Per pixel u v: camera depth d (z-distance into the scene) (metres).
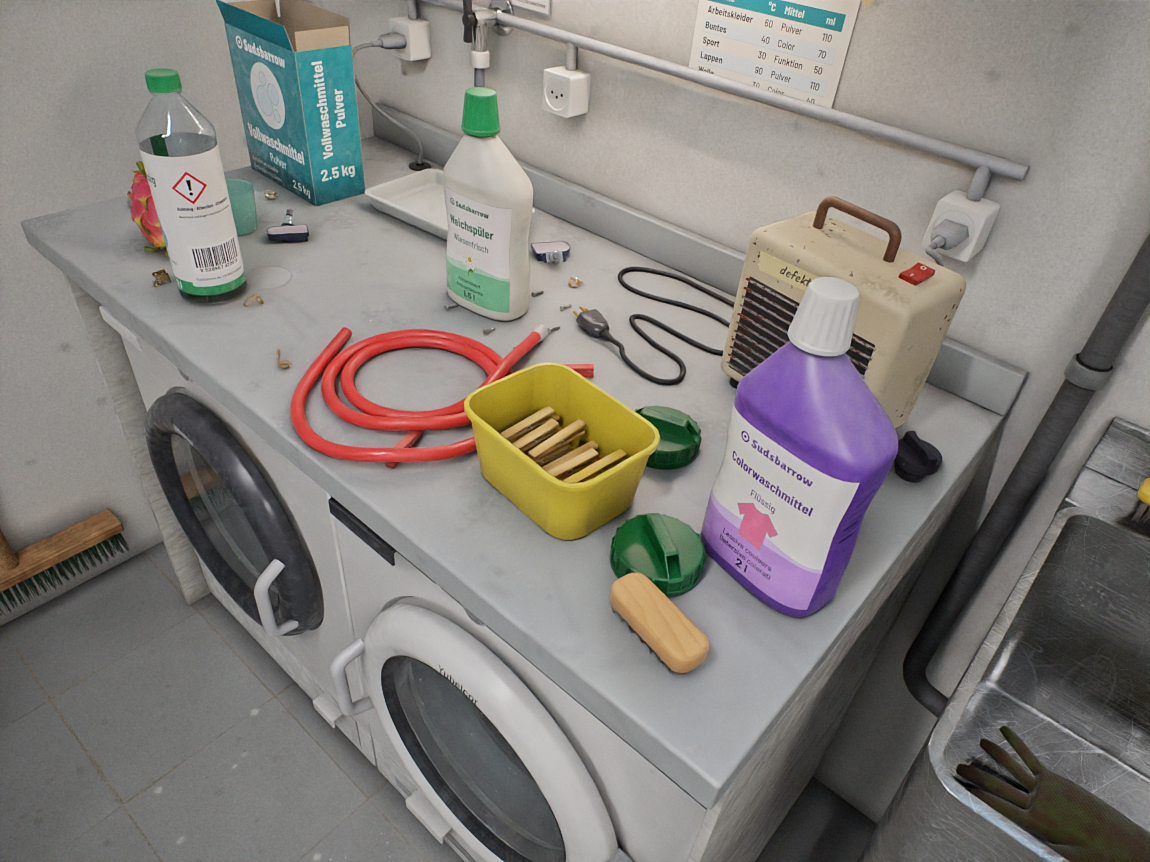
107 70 1.312
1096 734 0.948
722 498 0.681
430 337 0.952
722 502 0.682
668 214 1.163
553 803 0.838
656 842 0.821
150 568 1.784
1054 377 0.903
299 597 1.179
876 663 1.281
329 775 1.447
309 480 1.027
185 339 0.933
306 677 1.497
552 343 0.991
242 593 1.381
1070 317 0.864
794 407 0.581
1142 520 0.846
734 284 1.116
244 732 1.498
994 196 0.861
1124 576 0.850
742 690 0.618
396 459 0.765
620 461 0.762
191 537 1.416
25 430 1.487
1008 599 0.742
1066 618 0.913
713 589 0.697
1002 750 0.913
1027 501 0.956
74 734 1.469
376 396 0.876
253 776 1.434
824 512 0.599
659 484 0.799
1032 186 0.833
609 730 0.782
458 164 0.925
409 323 1.001
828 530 0.610
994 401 0.941
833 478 0.576
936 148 0.859
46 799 1.374
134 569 1.778
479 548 0.712
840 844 1.423
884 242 0.825
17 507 1.545
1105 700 0.923
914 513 0.796
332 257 1.122
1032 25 0.772
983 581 1.082
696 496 0.790
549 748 0.827
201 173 0.897
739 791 0.659
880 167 0.929
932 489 0.827
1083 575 0.879
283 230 1.145
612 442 0.782
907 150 0.900
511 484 0.739
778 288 0.826
